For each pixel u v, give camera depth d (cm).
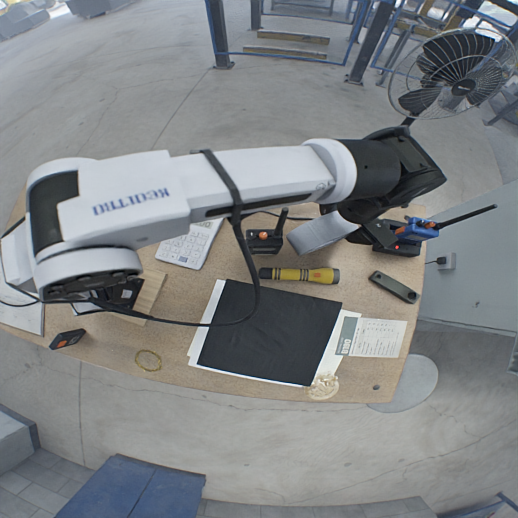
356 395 43.2
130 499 62.0
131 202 10.2
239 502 96.6
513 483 81.4
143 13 210.9
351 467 103.7
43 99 160.7
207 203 11.7
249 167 12.5
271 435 110.4
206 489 99.6
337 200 15.5
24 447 84.3
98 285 13.0
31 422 103.9
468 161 143.2
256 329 45.6
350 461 105.0
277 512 87.5
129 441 107.5
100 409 111.8
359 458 105.3
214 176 11.8
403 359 44.6
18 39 243.5
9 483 48.4
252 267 19.2
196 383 43.9
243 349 44.9
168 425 111.1
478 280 65.9
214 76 157.6
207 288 47.4
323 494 98.0
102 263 10.3
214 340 45.2
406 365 62.7
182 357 44.9
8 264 12.2
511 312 49.0
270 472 103.9
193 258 47.1
